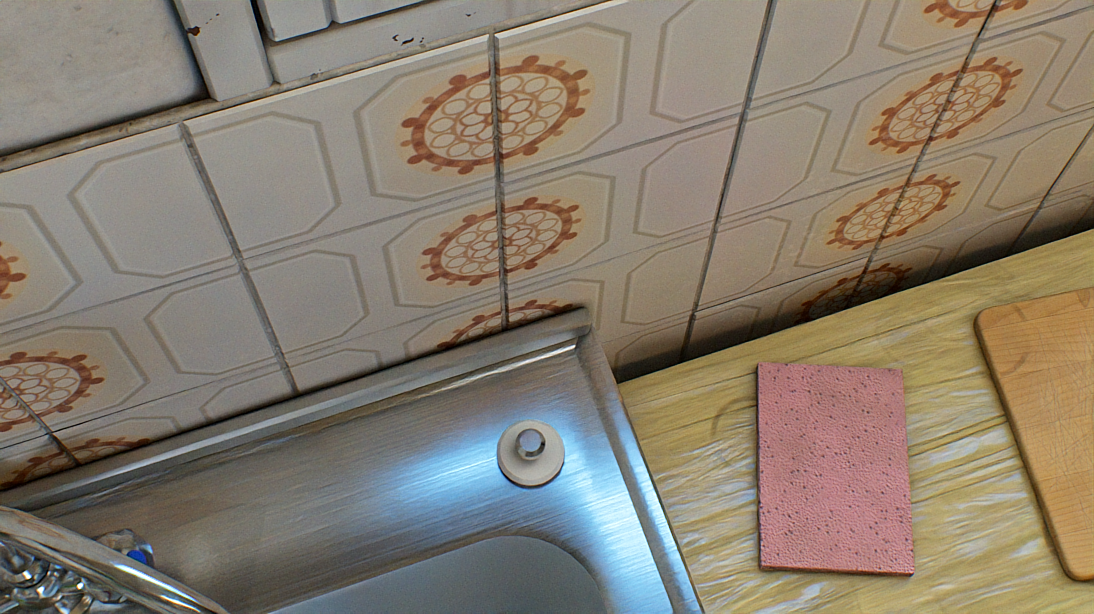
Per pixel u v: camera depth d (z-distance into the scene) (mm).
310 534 987
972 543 1090
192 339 878
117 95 660
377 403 1025
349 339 960
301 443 1015
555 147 819
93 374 874
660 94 807
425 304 949
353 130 732
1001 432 1128
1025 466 1113
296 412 999
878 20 817
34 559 898
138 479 999
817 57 832
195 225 761
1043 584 1077
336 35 666
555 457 1001
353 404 1015
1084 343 1147
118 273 778
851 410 1123
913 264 1210
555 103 776
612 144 839
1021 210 1182
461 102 744
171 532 987
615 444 1015
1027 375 1134
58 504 991
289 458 1010
